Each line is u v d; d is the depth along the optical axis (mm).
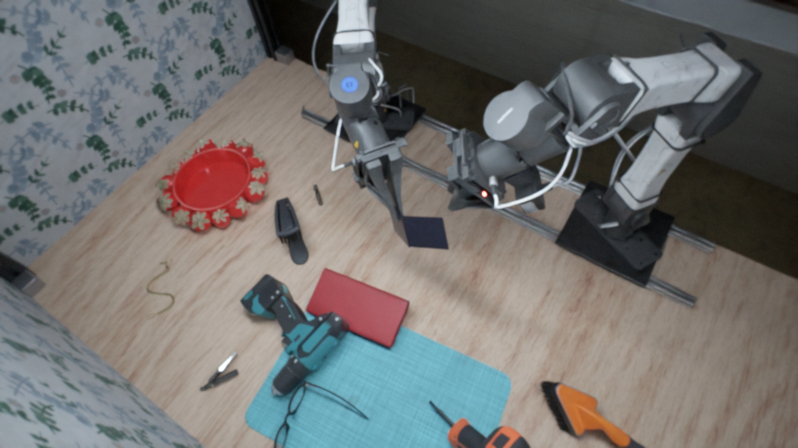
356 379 897
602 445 820
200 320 975
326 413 867
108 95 1041
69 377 652
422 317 957
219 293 1006
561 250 1022
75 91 977
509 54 2312
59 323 968
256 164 1129
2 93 868
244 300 929
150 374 921
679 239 1018
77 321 987
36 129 946
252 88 1336
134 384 912
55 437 436
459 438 784
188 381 911
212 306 991
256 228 1088
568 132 541
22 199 985
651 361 891
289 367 866
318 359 871
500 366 899
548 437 830
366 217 1090
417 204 1103
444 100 2393
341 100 661
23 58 871
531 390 873
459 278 999
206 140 1162
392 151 688
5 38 834
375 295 932
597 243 998
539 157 584
